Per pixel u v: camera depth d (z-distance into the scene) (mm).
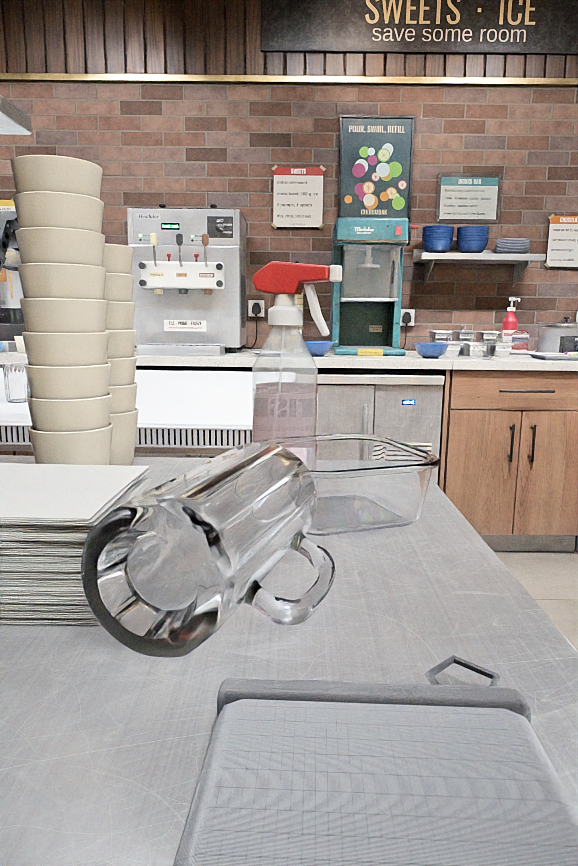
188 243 2879
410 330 3426
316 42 3128
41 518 348
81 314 541
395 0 3091
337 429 2770
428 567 454
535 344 3435
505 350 2946
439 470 2821
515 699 258
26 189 519
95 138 3258
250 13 3124
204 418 1406
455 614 382
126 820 224
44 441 554
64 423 552
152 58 3168
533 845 189
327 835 192
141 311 2938
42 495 390
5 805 230
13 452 2758
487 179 3274
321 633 357
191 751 260
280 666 323
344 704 256
